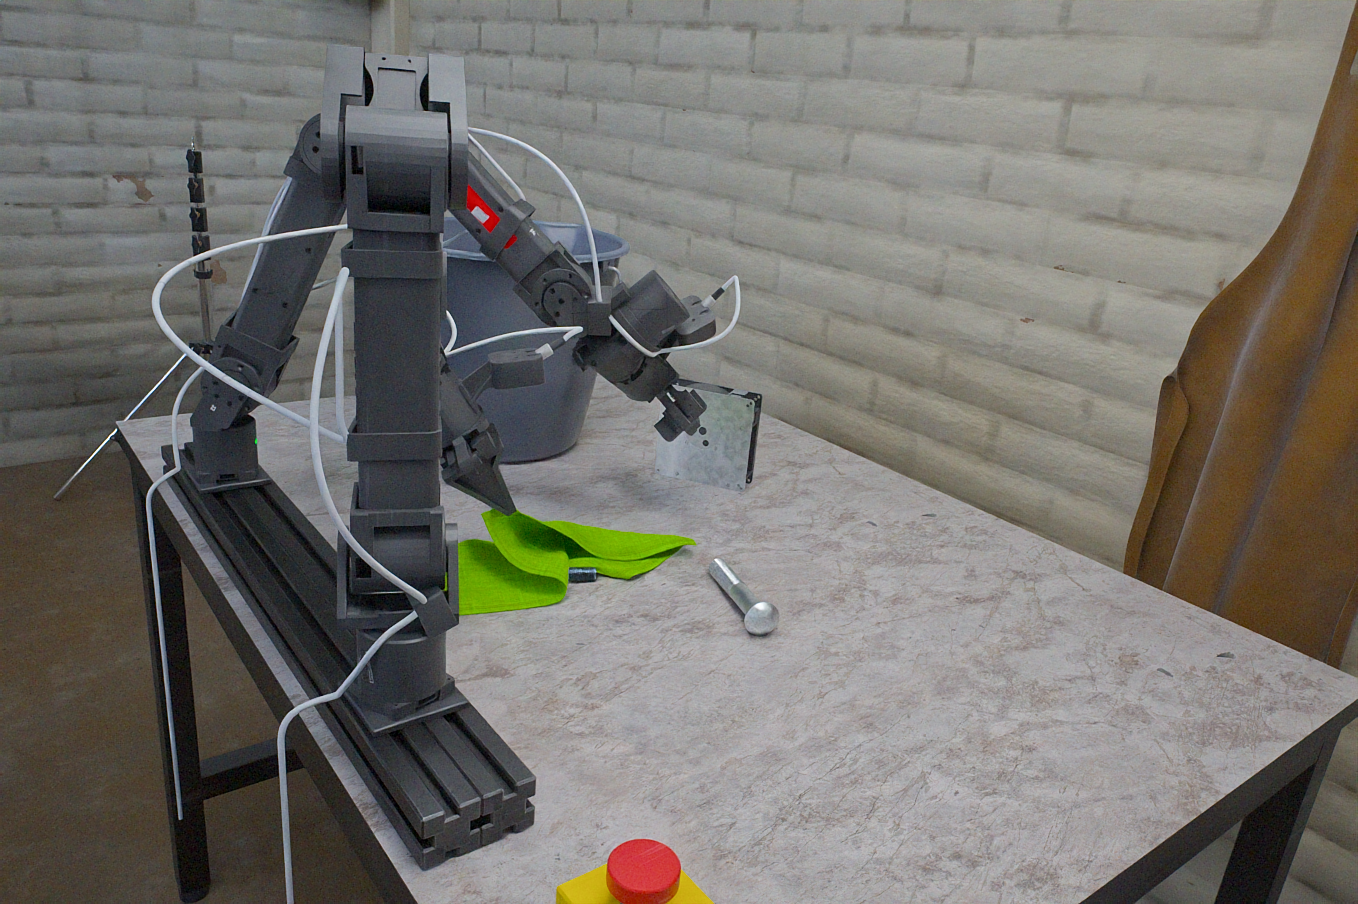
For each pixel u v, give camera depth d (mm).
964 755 784
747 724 798
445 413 884
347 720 703
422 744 676
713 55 2090
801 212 1972
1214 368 1394
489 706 791
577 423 1313
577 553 1049
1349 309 1211
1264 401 1248
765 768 748
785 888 637
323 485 585
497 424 1238
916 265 1771
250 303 977
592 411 1508
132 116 2898
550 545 1018
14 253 2822
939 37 1670
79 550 2544
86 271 2946
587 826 674
